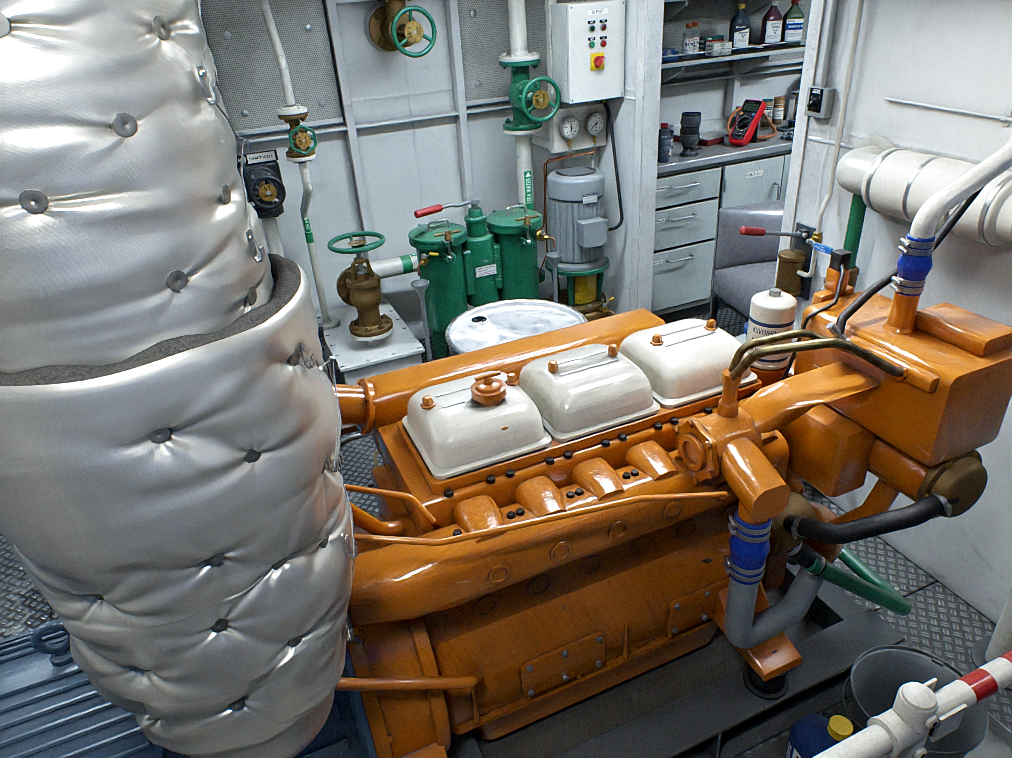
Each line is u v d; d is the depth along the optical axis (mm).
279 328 748
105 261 620
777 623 1662
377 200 3567
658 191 3510
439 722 1487
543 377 1547
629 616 1716
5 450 646
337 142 3369
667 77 3717
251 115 3144
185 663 820
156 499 701
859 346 1320
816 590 1751
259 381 735
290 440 795
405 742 1486
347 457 3052
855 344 1317
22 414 628
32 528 696
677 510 1516
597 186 3281
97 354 653
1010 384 1386
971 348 1362
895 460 1519
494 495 1448
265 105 3150
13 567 2576
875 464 1566
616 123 3309
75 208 594
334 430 901
